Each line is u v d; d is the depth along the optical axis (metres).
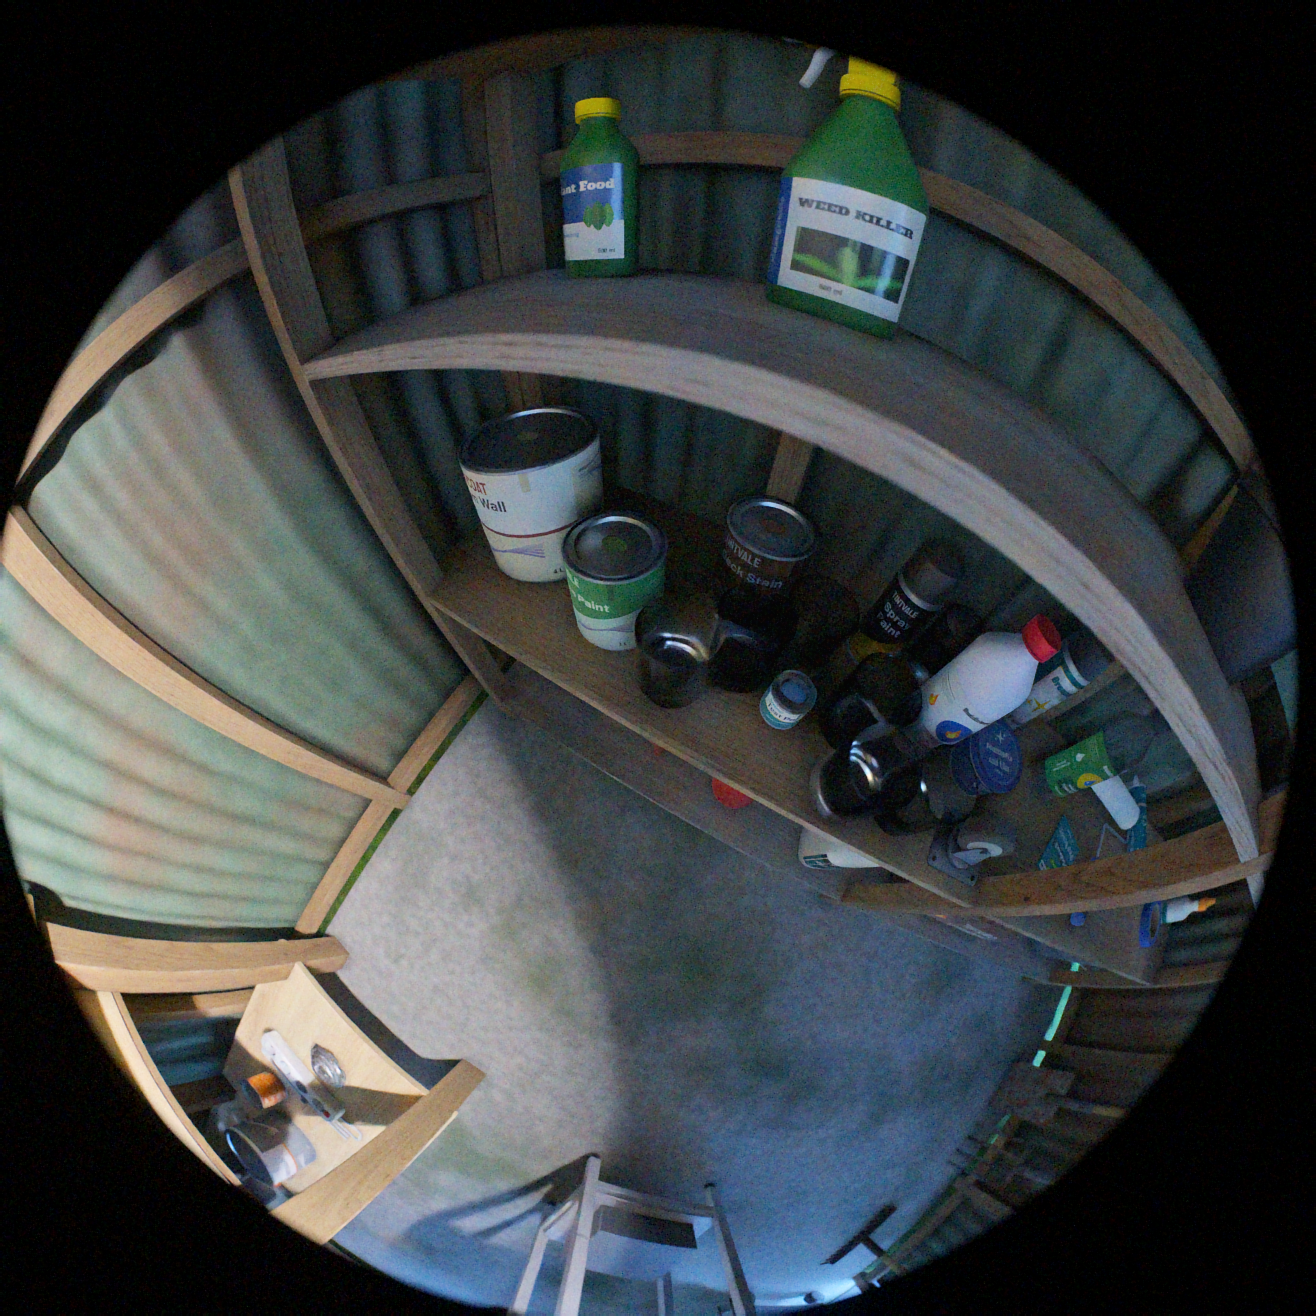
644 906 0.784
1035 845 0.347
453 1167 0.359
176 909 0.268
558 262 0.360
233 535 0.295
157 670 0.220
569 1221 0.239
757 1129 0.479
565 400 0.605
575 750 0.835
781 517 0.427
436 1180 0.313
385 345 0.144
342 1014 0.442
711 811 0.777
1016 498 0.072
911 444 0.083
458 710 0.924
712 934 0.752
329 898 0.676
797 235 0.118
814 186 0.081
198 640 0.297
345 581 0.518
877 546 0.516
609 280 0.210
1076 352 0.125
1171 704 0.054
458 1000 0.647
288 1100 0.253
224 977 0.272
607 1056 0.604
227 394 0.190
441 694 0.898
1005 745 0.353
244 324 0.146
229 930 0.403
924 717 0.359
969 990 0.598
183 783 0.306
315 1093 0.282
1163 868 0.085
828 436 0.098
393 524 0.408
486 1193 0.318
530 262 0.302
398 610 0.659
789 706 0.398
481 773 0.918
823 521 0.537
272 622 0.421
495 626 0.501
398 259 0.245
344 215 0.122
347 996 0.598
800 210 0.101
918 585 0.338
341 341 0.210
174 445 0.158
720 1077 0.571
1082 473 0.110
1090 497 0.092
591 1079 0.569
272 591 0.392
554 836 0.855
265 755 0.432
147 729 0.232
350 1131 0.264
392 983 0.643
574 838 0.854
